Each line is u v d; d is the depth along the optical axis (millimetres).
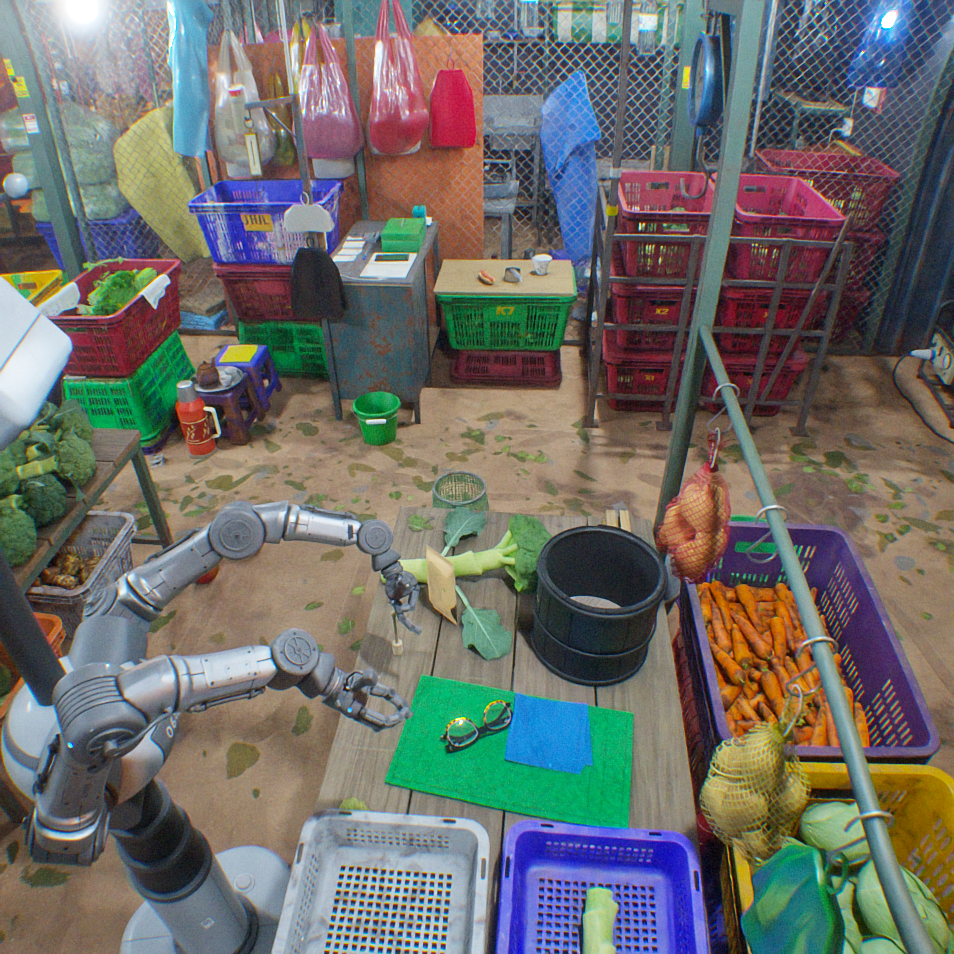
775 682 1654
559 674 1349
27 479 2041
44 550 2028
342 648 2451
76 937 1693
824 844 1274
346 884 1056
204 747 2148
